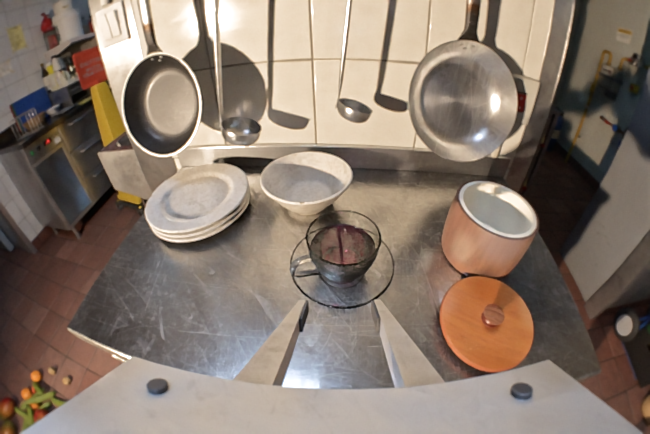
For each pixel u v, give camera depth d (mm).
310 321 302
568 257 1267
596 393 657
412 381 83
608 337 842
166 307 315
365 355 265
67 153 1459
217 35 328
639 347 649
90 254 1552
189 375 62
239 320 304
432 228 409
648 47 906
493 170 506
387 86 448
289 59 438
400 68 423
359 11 369
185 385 57
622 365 693
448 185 497
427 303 308
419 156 515
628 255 775
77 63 1158
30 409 617
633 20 964
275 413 50
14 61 1114
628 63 1182
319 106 491
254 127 457
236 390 58
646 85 594
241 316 308
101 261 1505
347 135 523
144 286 340
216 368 255
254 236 415
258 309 316
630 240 771
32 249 1504
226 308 317
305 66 443
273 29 404
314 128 522
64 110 1406
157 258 382
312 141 541
